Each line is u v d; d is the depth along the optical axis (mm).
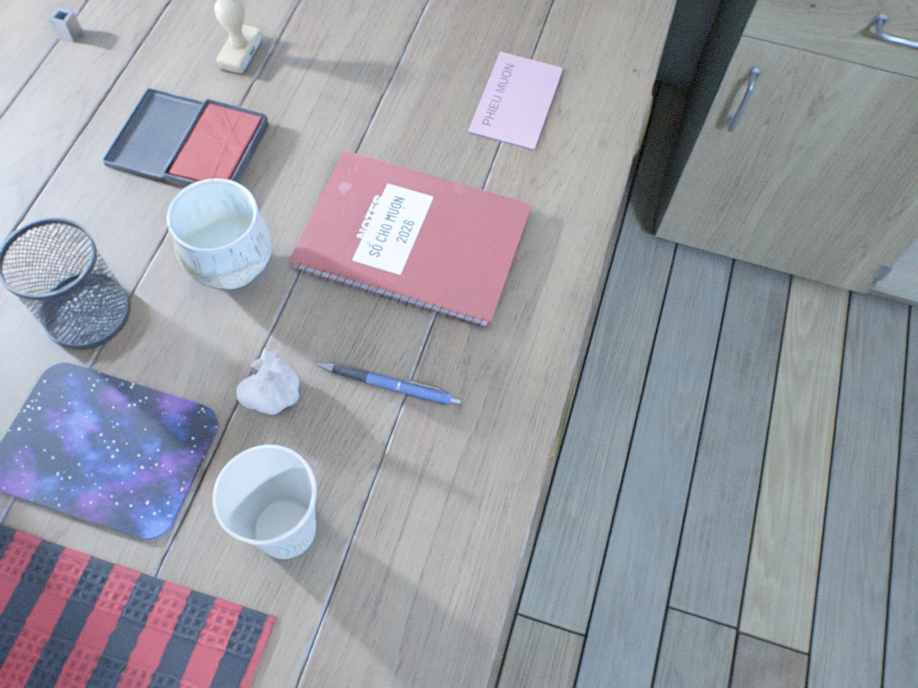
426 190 895
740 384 1873
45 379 788
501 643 1603
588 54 1012
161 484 747
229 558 724
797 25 1367
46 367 799
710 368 1888
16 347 807
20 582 705
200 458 759
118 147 916
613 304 1954
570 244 886
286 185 906
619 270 1998
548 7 1046
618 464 1777
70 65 971
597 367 1879
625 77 997
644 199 2096
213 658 684
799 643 1625
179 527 739
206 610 701
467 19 1030
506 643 1631
